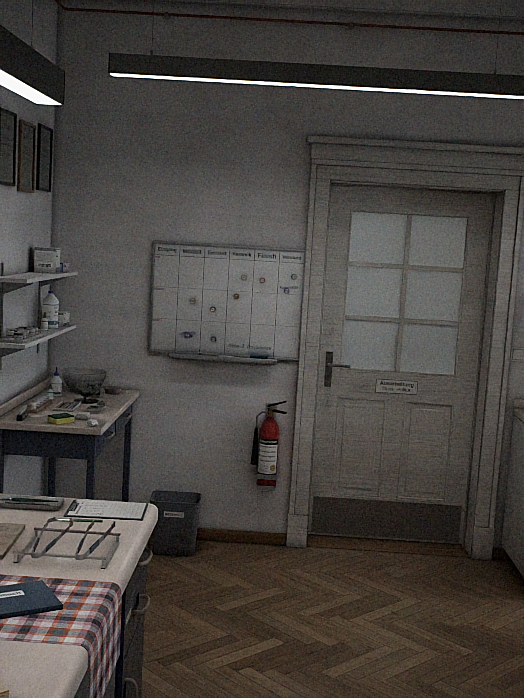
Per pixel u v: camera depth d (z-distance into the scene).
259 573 4.881
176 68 4.054
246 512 5.339
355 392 5.444
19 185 4.477
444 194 5.287
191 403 5.271
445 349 5.415
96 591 2.100
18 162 4.464
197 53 5.031
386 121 5.044
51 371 5.274
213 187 5.117
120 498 5.353
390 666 3.899
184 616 4.280
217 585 4.680
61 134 5.108
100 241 5.174
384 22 4.981
